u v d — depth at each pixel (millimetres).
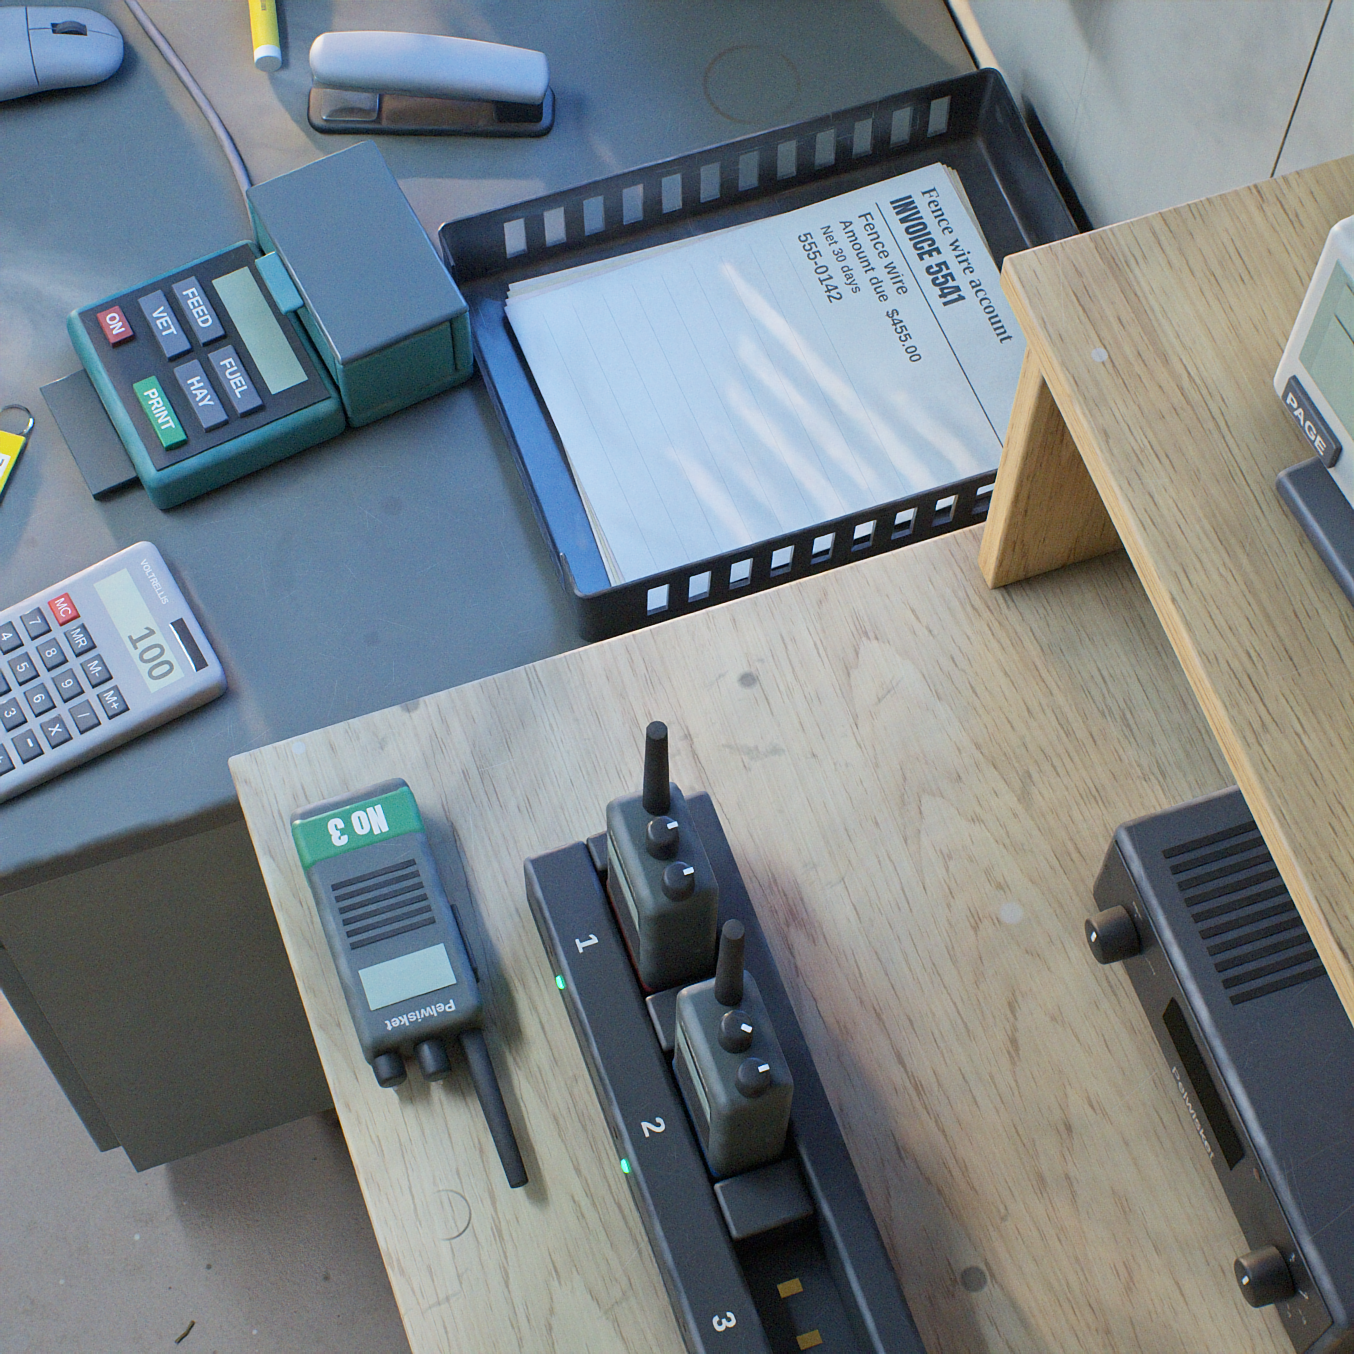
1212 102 1430
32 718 1543
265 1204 2202
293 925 1334
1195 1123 1278
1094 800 1364
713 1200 1229
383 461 1630
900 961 1328
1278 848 1061
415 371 1613
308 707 1563
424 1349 1249
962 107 1694
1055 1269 1267
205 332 1617
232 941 1764
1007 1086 1303
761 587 1589
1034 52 1659
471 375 1648
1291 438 1127
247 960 1799
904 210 1694
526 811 1359
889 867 1348
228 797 1541
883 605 1408
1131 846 1263
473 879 1344
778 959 1328
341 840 1314
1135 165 1558
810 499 1610
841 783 1367
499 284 1677
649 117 1734
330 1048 1308
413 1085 1301
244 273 1639
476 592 1594
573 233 1670
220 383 1608
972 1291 1262
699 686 1388
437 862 1348
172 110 1734
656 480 1614
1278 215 1172
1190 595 1097
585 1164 1286
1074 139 1638
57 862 1530
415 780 1366
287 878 1344
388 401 1630
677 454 1622
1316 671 1083
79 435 1624
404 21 1764
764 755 1373
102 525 1611
